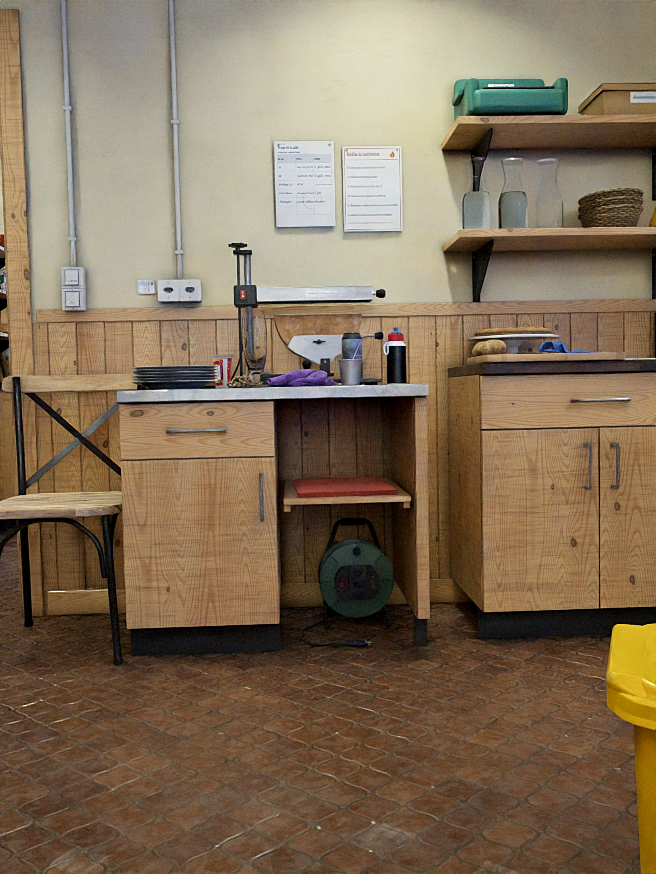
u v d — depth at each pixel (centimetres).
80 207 297.9
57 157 296.6
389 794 164.4
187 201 299.5
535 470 256.3
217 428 242.0
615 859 140.4
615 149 305.2
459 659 245.7
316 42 298.3
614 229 276.7
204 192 299.6
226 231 300.7
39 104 295.3
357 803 161.1
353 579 277.6
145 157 298.0
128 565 247.4
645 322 308.9
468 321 306.0
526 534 257.3
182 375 246.0
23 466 284.6
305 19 297.7
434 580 310.4
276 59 298.1
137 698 219.7
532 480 256.4
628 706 95.9
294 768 176.8
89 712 210.7
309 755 183.0
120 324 300.5
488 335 280.6
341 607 281.9
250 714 207.1
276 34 297.6
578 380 255.3
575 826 151.0
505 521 256.8
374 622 287.0
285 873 138.2
